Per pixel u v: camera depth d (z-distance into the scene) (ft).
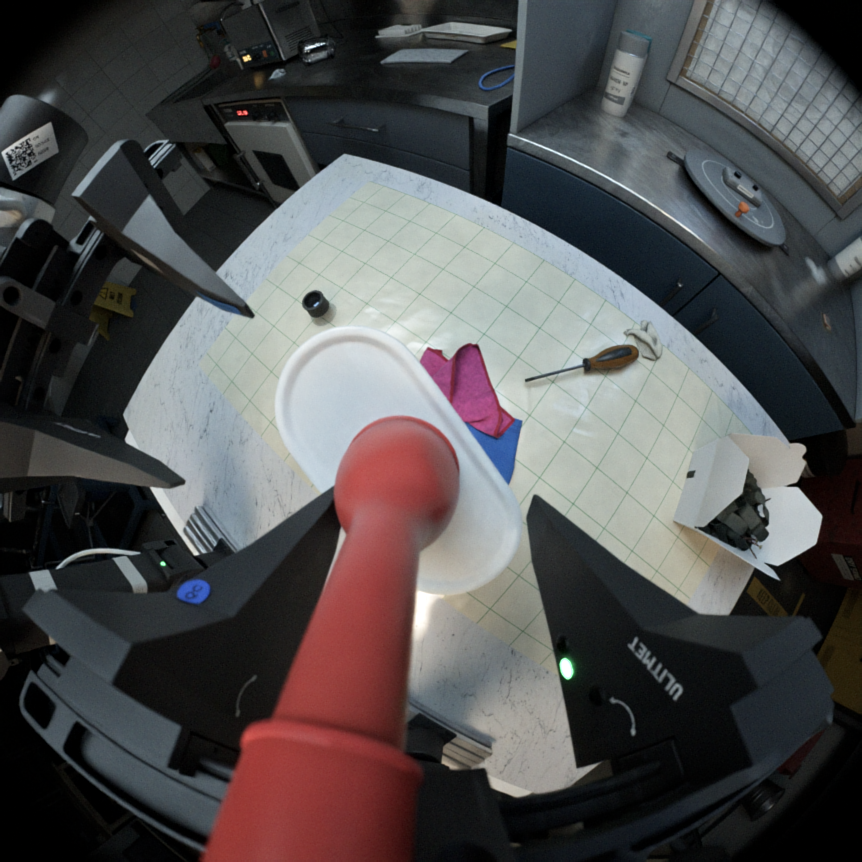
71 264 0.208
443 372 1.337
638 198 1.209
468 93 1.272
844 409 0.834
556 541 0.248
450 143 1.689
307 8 1.318
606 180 1.253
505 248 1.510
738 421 1.202
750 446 0.918
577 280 1.435
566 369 1.299
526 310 1.434
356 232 1.638
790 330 0.974
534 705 1.099
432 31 1.503
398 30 1.623
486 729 1.097
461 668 1.183
